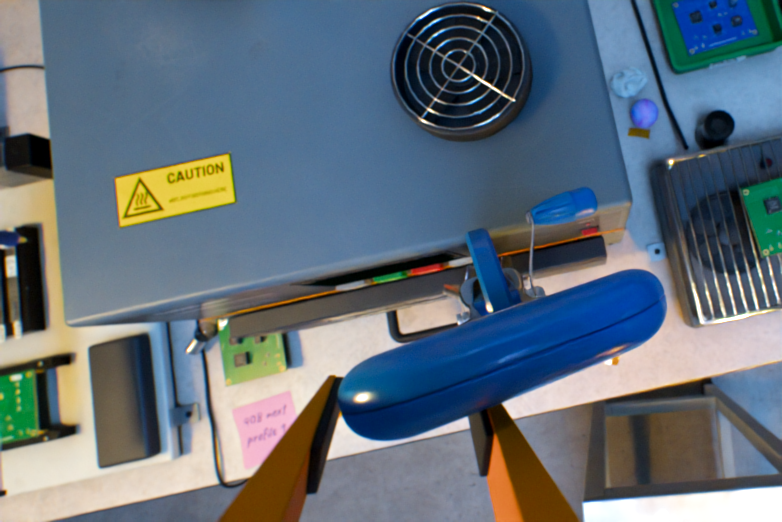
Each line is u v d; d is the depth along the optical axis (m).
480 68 0.325
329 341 0.568
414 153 0.328
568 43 0.335
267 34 0.340
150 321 0.367
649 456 1.405
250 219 0.325
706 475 1.396
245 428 0.557
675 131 0.589
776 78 0.594
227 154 0.330
